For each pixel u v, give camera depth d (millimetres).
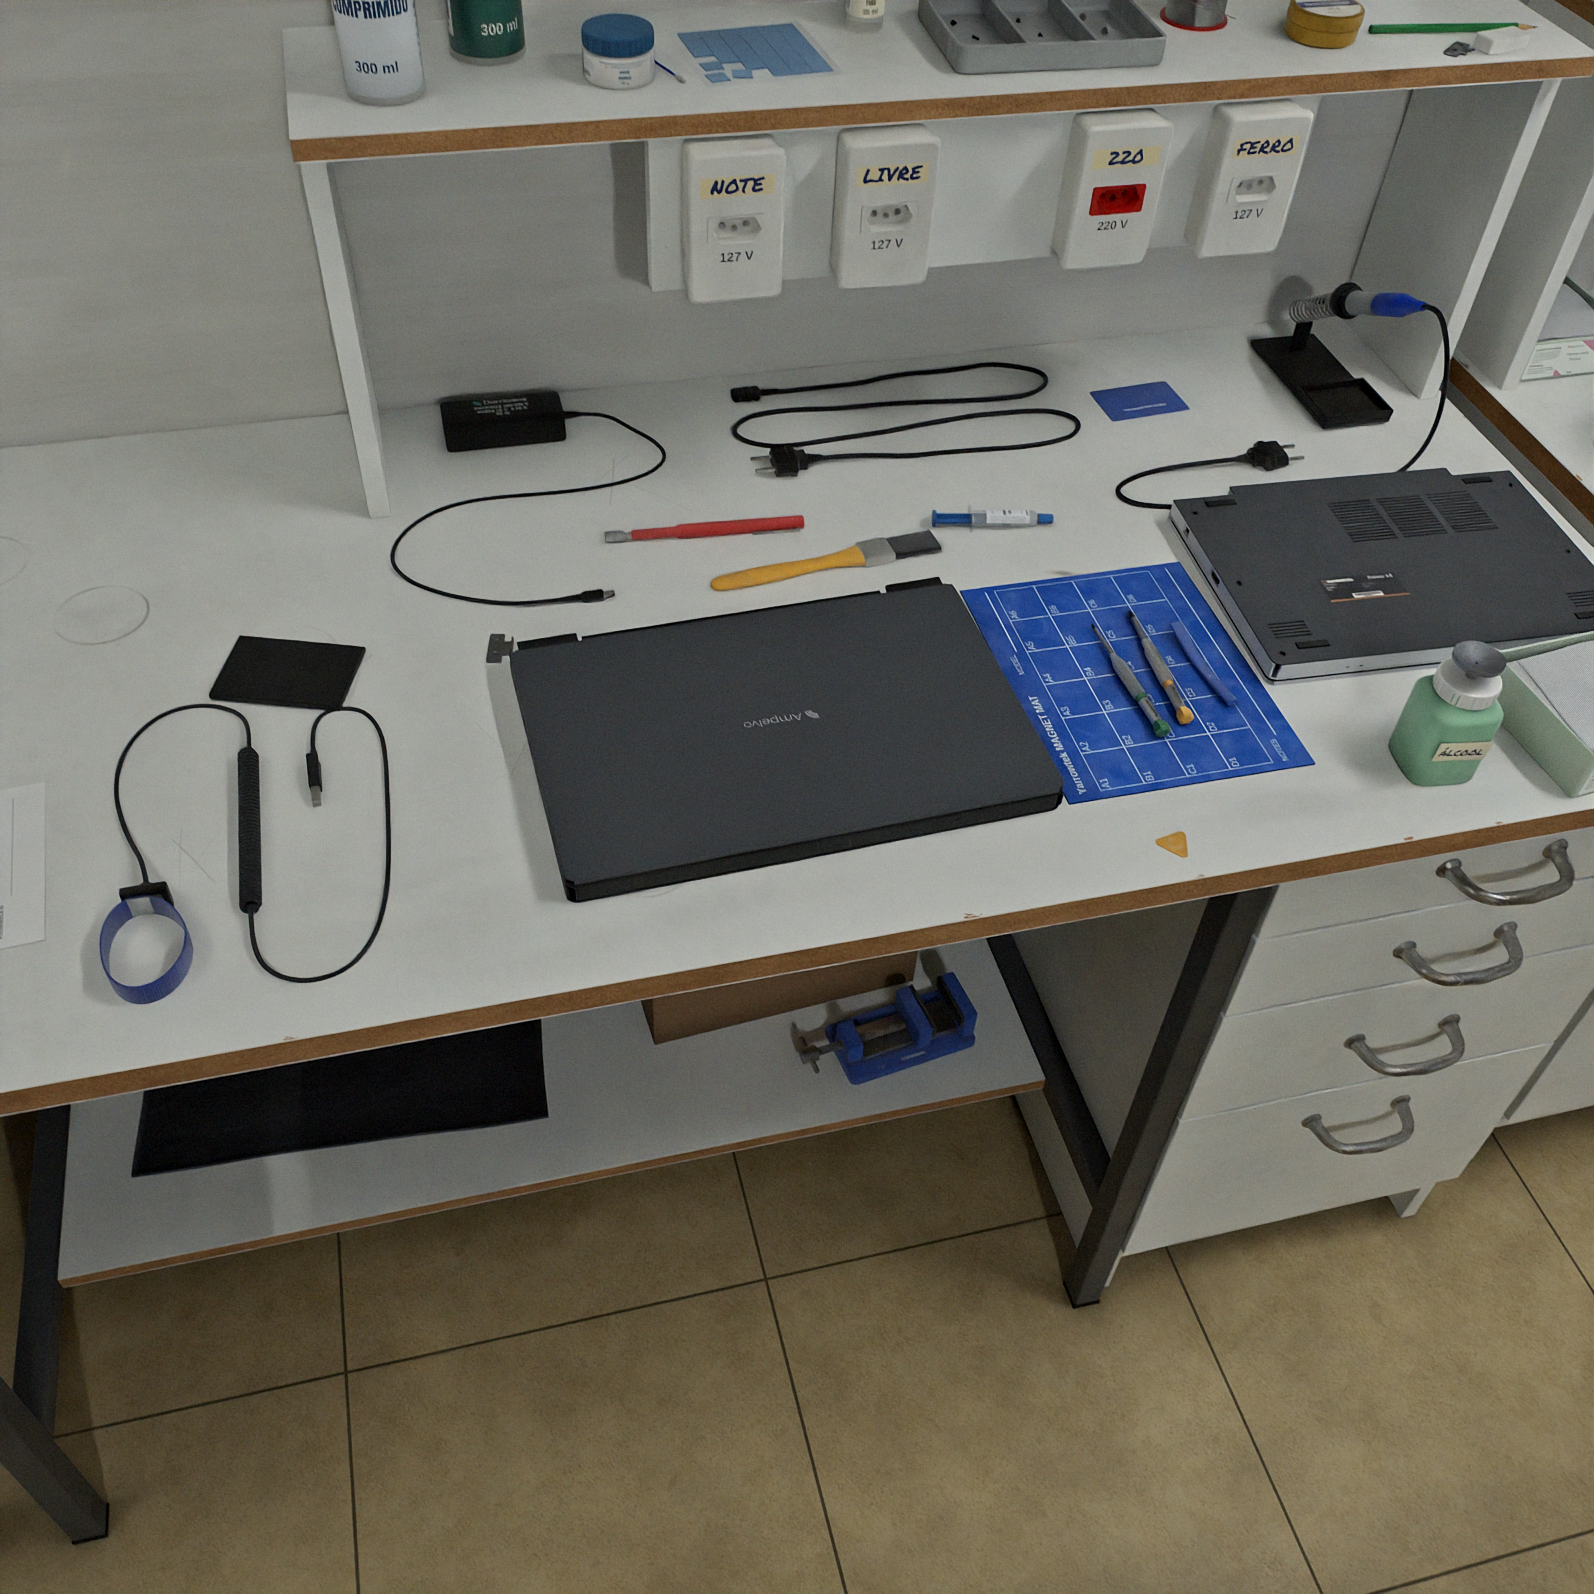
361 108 1078
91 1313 1617
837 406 1451
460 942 1002
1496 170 1358
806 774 1085
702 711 1125
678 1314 1644
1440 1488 1552
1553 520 1341
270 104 1210
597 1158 1545
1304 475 1413
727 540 1309
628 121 1090
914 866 1064
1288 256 1555
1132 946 1433
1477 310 1545
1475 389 1548
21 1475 1333
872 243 1183
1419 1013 1359
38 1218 1475
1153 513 1362
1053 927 1631
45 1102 928
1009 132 1181
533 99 1101
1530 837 1140
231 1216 1485
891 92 1136
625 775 1077
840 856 1067
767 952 1007
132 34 1150
